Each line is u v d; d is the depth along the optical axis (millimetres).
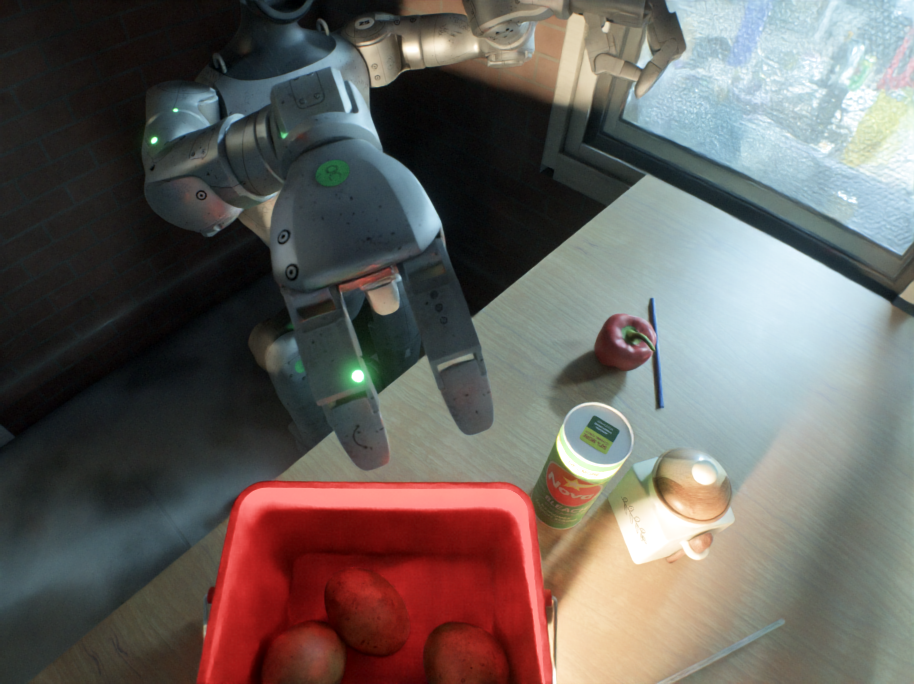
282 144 267
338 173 251
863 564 547
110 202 1318
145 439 1479
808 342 762
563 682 477
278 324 841
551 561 553
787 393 700
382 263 236
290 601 514
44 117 1074
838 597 524
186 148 351
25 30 943
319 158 258
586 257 866
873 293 885
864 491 605
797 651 490
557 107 1128
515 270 1570
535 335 755
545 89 1119
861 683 466
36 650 1101
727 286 834
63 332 1415
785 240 982
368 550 542
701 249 892
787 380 715
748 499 600
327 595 471
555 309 788
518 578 439
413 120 1486
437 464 623
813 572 543
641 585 537
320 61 568
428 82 1353
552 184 1271
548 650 364
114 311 1514
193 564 537
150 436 1486
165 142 390
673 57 441
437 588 529
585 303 798
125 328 1579
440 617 511
